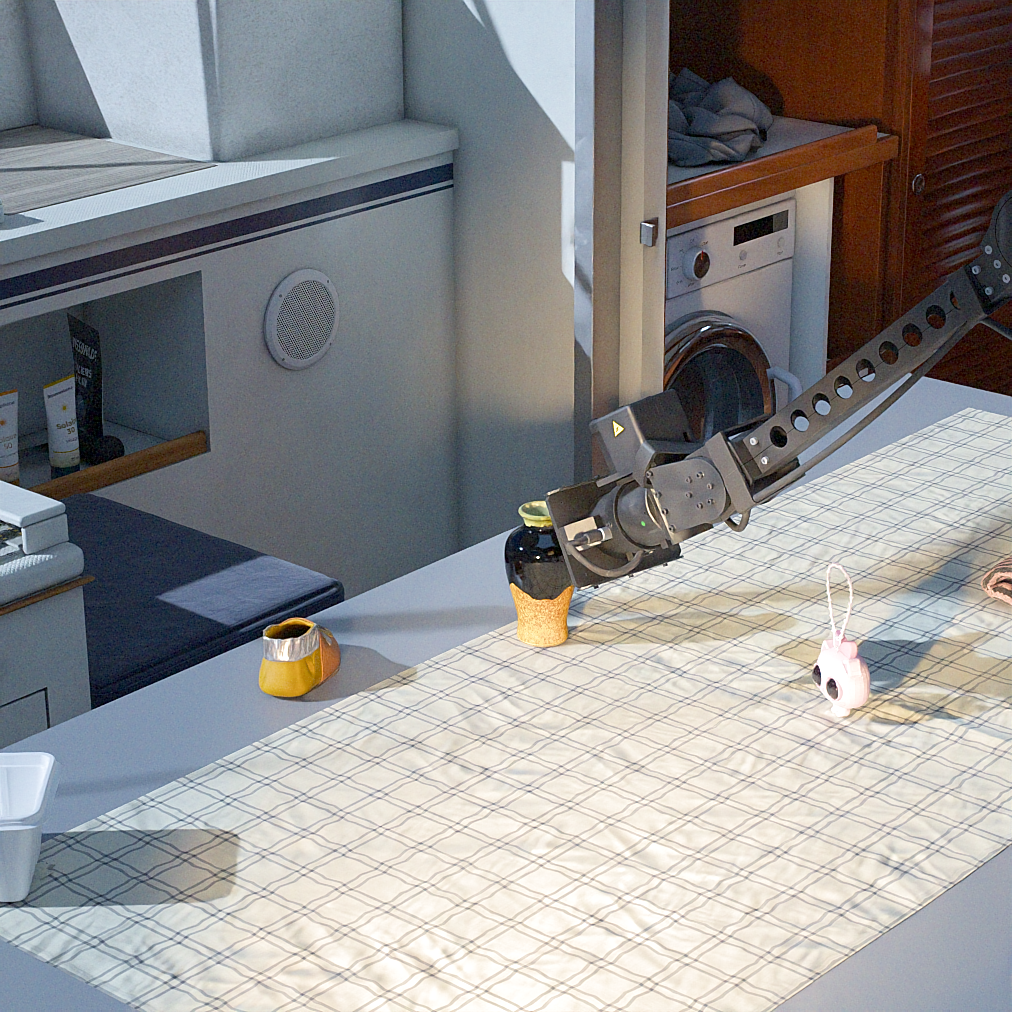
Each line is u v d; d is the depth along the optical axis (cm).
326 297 356.7
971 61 436.8
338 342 362.2
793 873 190.5
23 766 192.5
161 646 280.3
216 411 347.1
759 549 251.6
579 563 215.1
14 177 341.2
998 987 175.5
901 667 225.1
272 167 346.5
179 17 347.4
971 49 435.2
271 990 175.6
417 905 186.4
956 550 251.0
